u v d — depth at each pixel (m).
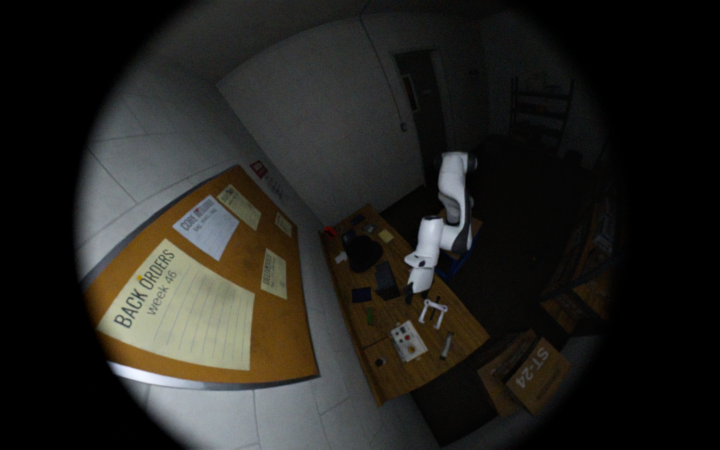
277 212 0.807
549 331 0.410
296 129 1.241
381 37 0.853
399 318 0.675
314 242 1.196
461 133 1.972
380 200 2.175
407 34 0.854
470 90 1.494
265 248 0.514
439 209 1.913
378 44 0.904
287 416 0.147
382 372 0.505
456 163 0.452
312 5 0.388
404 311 0.690
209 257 0.257
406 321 0.603
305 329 0.421
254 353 0.211
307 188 1.657
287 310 0.413
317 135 1.355
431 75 1.368
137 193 0.119
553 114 0.705
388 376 0.480
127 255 0.075
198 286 0.192
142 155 0.132
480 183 1.809
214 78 0.585
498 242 1.181
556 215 0.835
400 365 0.500
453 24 0.744
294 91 1.011
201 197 0.306
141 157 0.130
